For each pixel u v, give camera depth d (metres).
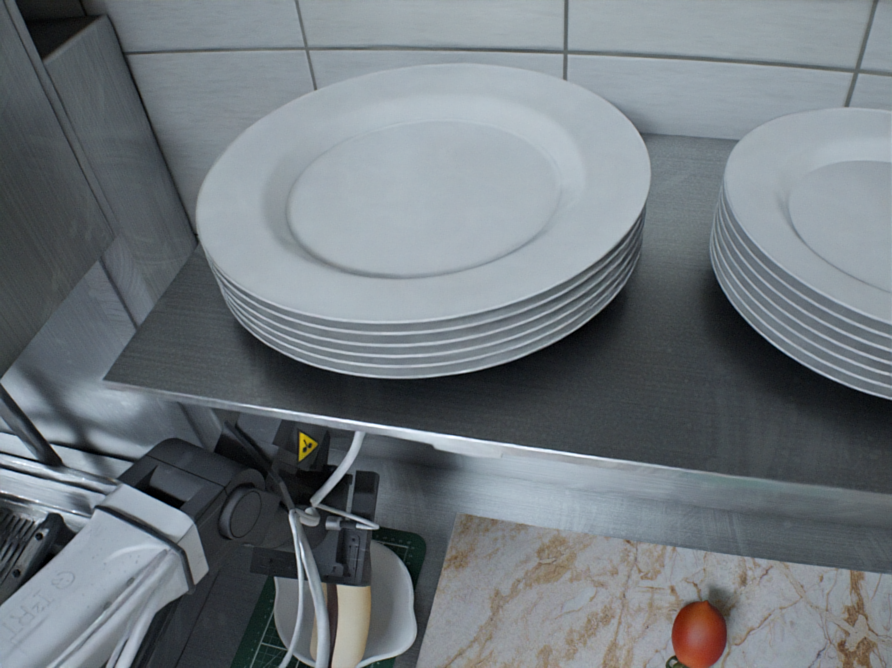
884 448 0.310
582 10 0.465
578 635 0.726
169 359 0.396
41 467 0.922
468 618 0.751
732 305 0.384
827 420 0.324
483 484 0.871
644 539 0.797
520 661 0.713
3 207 0.464
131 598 0.352
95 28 0.538
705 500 0.808
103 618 0.338
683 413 0.337
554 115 0.439
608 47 0.480
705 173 0.475
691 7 0.444
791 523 0.788
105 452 0.954
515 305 0.327
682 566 0.767
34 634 0.330
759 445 0.319
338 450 0.928
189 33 0.551
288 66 0.553
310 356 0.358
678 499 0.819
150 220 0.644
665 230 0.435
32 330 0.504
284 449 0.506
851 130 0.394
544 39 0.487
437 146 0.448
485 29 0.493
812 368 0.323
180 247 0.697
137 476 0.426
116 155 0.586
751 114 0.487
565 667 0.703
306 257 0.369
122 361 0.399
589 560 0.785
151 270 0.655
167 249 0.676
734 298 0.362
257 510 0.451
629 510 0.825
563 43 0.486
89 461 0.950
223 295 0.396
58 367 0.813
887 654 0.667
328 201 0.416
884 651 0.669
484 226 0.384
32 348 0.797
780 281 0.328
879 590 0.716
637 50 0.476
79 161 0.532
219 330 0.409
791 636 0.696
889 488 0.295
